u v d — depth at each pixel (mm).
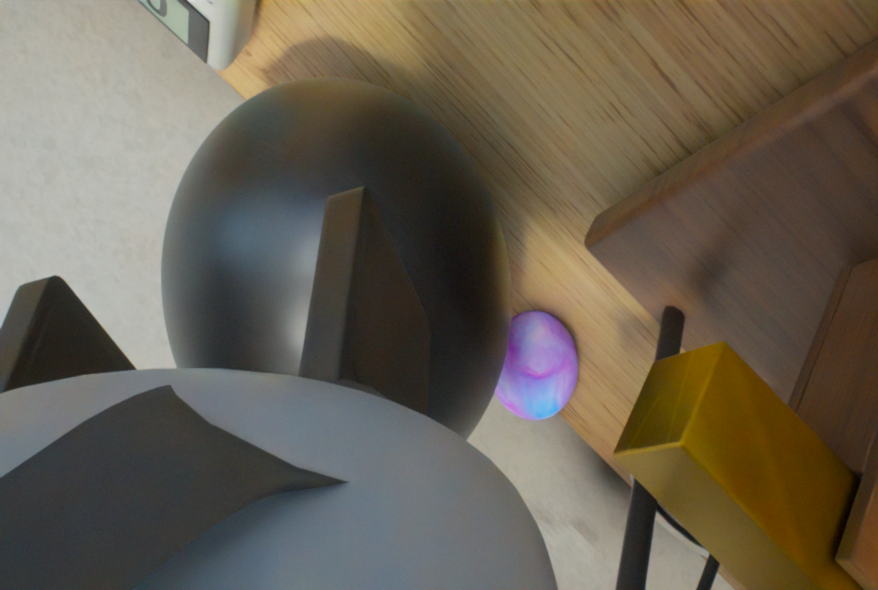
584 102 264
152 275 384
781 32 209
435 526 60
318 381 67
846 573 176
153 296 383
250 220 257
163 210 390
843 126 197
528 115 283
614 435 405
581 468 446
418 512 60
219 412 62
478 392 284
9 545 53
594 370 374
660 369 190
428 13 278
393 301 91
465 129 309
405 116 280
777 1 204
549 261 336
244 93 389
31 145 375
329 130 265
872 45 191
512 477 431
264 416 62
